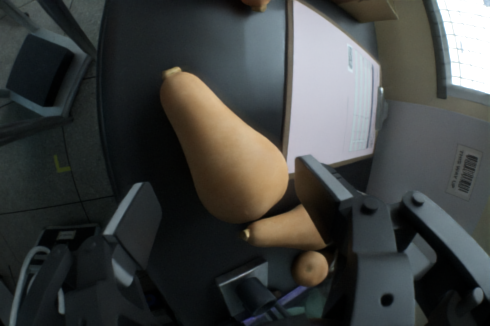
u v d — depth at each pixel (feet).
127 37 0.300
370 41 0.864
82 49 1.394
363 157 1.056
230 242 0.625
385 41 1.151
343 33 0.667
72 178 2.223
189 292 0.591
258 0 0.368
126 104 0.351
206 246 0.573
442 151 0.759
